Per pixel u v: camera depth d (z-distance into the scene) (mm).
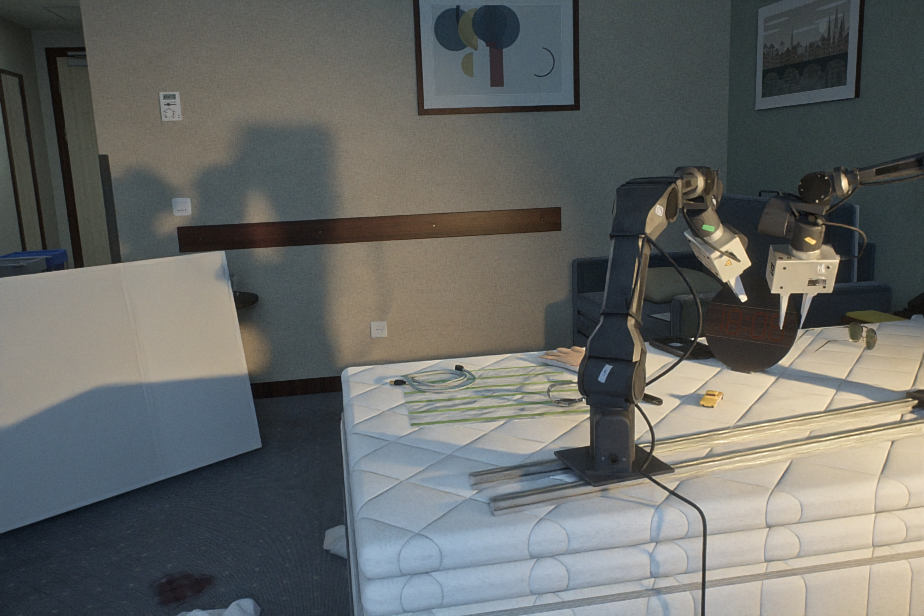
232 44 3438
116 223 3481
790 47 3331
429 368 1731
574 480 1106
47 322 2432
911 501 1067
